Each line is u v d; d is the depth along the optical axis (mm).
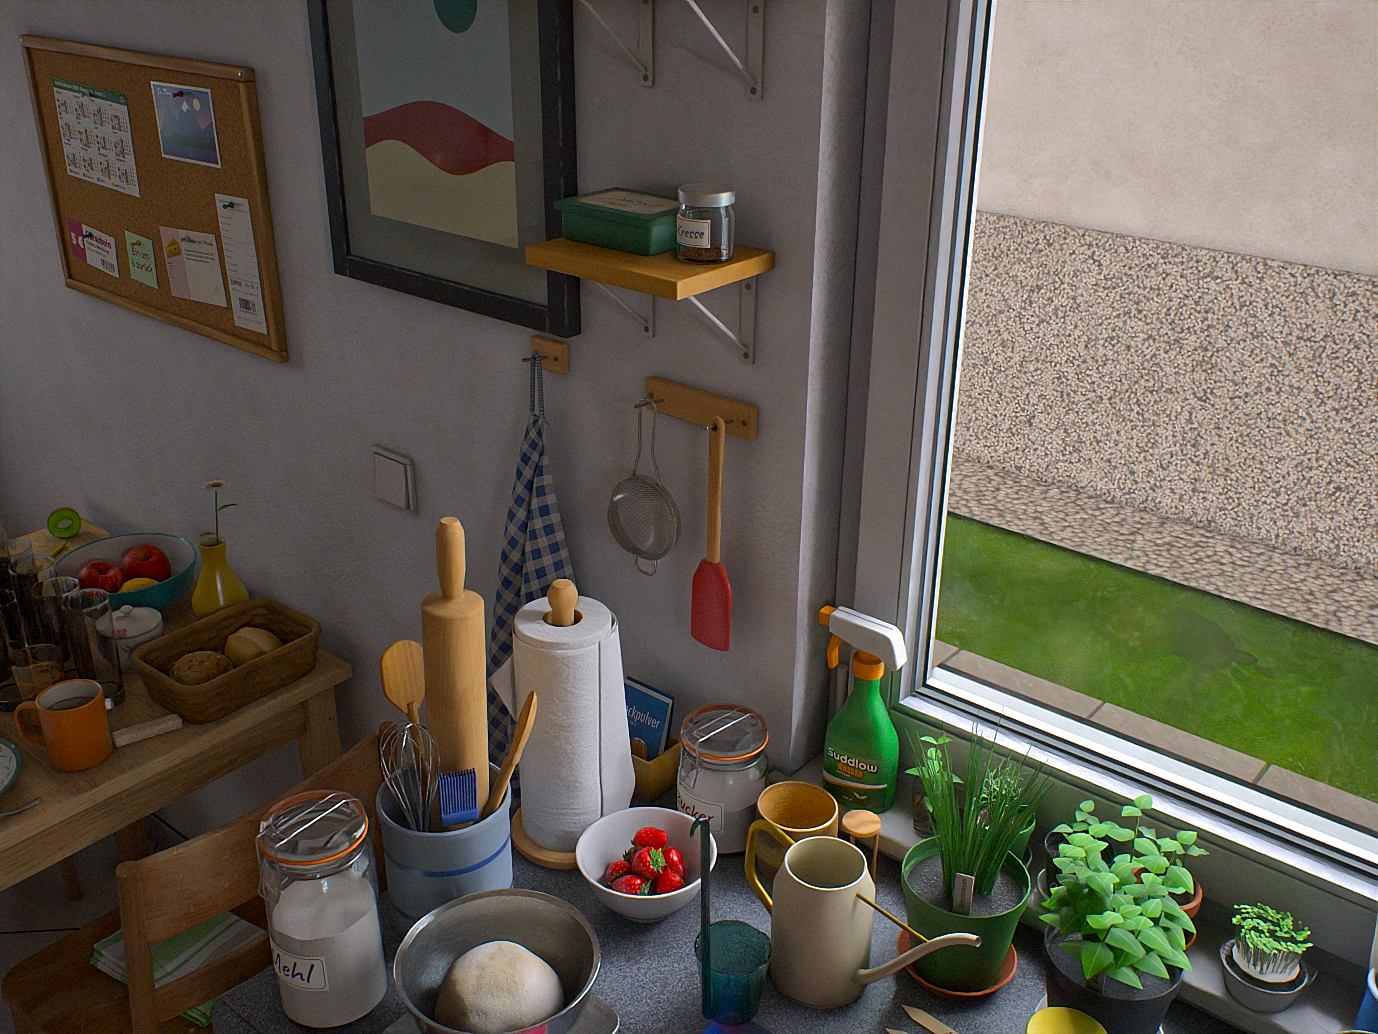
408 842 1279
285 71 1726
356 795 1687
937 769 1402
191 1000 1612
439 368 1719
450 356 1697
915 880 1311
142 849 2740
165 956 1882
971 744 1290
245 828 1550
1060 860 1216
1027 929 1384
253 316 1934
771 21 1243
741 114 1297
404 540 1892
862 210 1327
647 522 1563
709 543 1447
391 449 1842
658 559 1502
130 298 2147
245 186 1846
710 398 1423
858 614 1429
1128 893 1173
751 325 1367
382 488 1864
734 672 1550
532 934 1281
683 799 1474
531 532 1612
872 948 1357
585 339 1532
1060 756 1380
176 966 1869
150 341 2172
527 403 1631
